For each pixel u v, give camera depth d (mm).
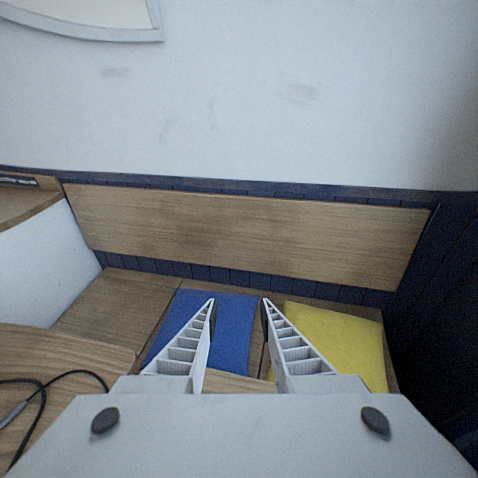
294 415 66
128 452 57
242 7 594
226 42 637
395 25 563
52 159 1012
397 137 673
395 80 606
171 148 855
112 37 684
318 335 874
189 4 617
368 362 797
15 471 59
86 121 870
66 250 1158
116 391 84
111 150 918
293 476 52
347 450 57
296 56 620
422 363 1055
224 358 840
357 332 874
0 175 1112
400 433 62
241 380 595
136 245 1138
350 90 635
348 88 634
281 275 1024
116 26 671
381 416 64
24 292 1000
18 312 992
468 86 598
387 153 703
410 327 1092
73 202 1091
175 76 714
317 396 72
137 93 769
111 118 841
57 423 66
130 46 698
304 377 90
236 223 940
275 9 583
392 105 634
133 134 857
